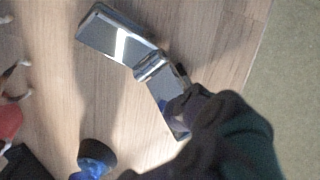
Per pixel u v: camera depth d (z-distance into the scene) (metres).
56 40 0.318
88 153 0.380
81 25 0.237
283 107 1.250
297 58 1.096
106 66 0.316
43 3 0.294
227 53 0.262
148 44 0.257
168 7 0.255
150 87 0.282
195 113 0.063
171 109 0.084
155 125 0.342
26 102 0.406
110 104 0.347
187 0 0.245
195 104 0.066
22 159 0.461
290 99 1.215
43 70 0.353
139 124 0.350
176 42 0.273
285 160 1.420
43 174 0.491
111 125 0.367
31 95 0.391
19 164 0.450
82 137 0.403
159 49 0.264
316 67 1.083
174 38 0.271
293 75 1.146
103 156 0.384
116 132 0.372
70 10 0.289
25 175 0.453
